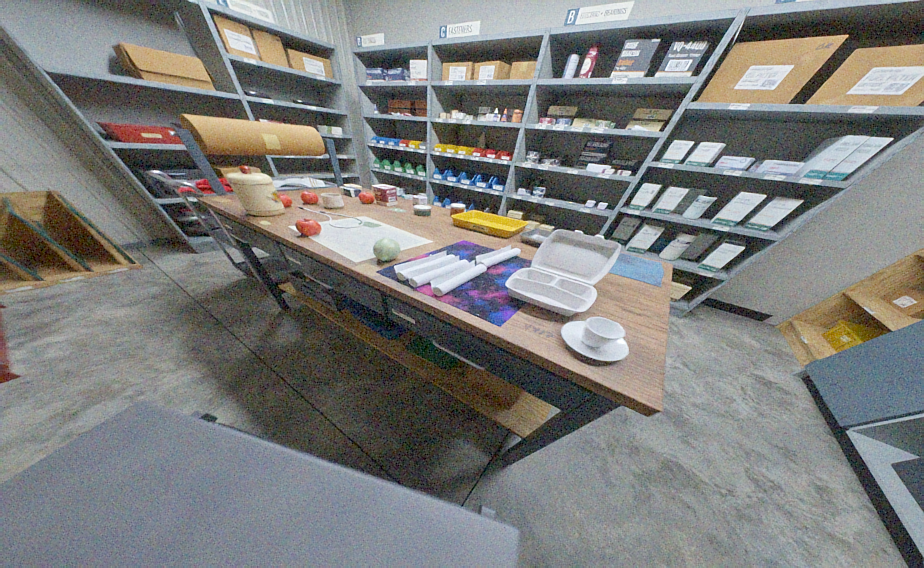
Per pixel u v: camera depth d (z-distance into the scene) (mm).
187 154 2085
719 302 2134
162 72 1579
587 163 1904
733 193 1694
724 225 1543
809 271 1735
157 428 318
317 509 265
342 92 2339
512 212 2276
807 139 1410
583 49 1596
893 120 1128
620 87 1471
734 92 1264
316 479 287
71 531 235
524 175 2226
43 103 1549
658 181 1869
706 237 1784
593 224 2300
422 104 2329
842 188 1235
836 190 1267
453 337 579
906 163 1304
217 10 1579
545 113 1905
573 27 1370
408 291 572
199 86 1726
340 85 2311
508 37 1541
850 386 1209
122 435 308
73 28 1474
